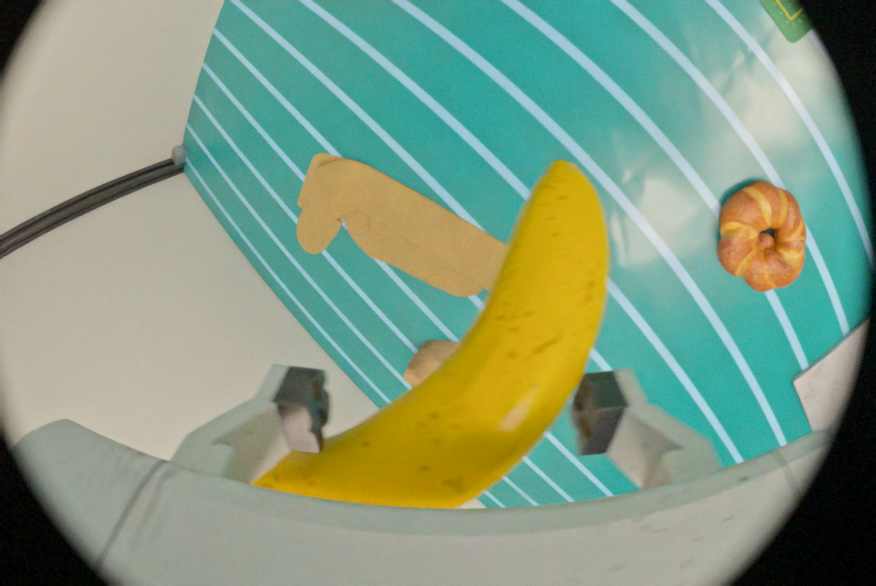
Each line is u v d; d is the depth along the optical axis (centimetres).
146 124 61.4
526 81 37.6
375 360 66.4
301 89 52.5
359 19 43.7
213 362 60.1
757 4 21.1
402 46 42.6
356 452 9.3
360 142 50.9
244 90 58.5
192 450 7.2
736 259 29.4
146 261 62.5
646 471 7.9
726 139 28.9
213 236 73.9
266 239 69.4
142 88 54.2
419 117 45.4
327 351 72.8
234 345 64.1
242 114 60.8
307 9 46.7
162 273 63.3
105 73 44.6
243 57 56.0
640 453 8.1
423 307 56.2
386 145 49.1
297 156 57.7
